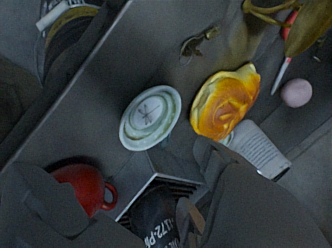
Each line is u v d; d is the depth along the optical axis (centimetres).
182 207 17.7
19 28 69.1
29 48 73.8
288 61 39.4
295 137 54.7
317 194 52.0
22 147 20.0
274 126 57.9
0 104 105.3
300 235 5.7
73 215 6.7
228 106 28.9
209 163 13.7
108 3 18.0
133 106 20.7
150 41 20.1
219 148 14.4
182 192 47.5
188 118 34.2
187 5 20.0
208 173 13.3
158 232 29.6
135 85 22.6
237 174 8.1
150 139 27.9
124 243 6.5
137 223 31.5
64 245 5.6
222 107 28.5
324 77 55.1
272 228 5.6
